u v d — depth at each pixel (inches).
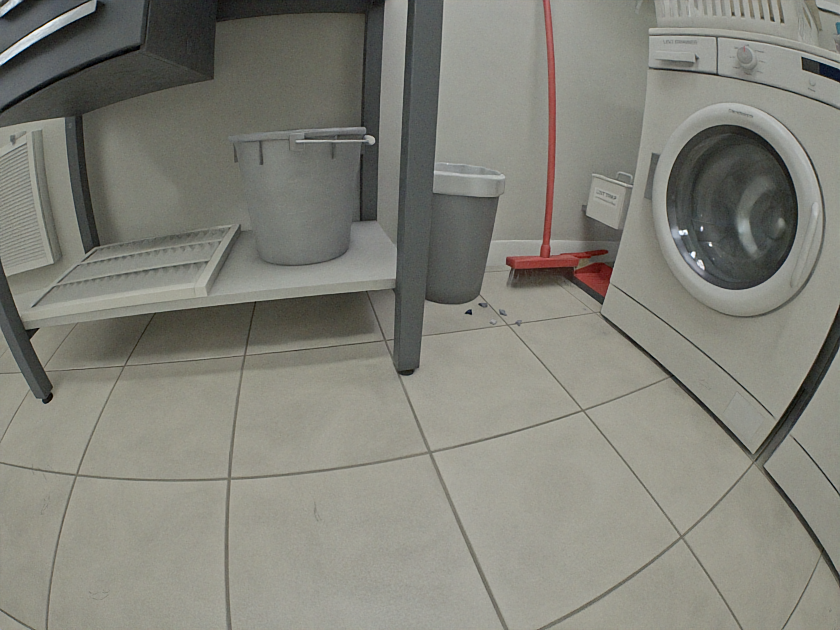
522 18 31.89
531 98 38.07
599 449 21.13
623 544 14.55
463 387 26.93
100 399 21.42
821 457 10.12
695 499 16.02
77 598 7.78
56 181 25.52
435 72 16.92
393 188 40.18
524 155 42.06
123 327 30.84
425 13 14.83
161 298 20.61
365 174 35.55
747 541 11.62
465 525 16.78
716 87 16.66
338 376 27.39
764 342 17.18
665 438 21.31
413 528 16.60
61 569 8.69
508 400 25.72
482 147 40.21
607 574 13.11
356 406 24.65
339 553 14.99
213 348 29.28
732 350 20.44
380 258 28.34
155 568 11.75
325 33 28.74
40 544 9.13
